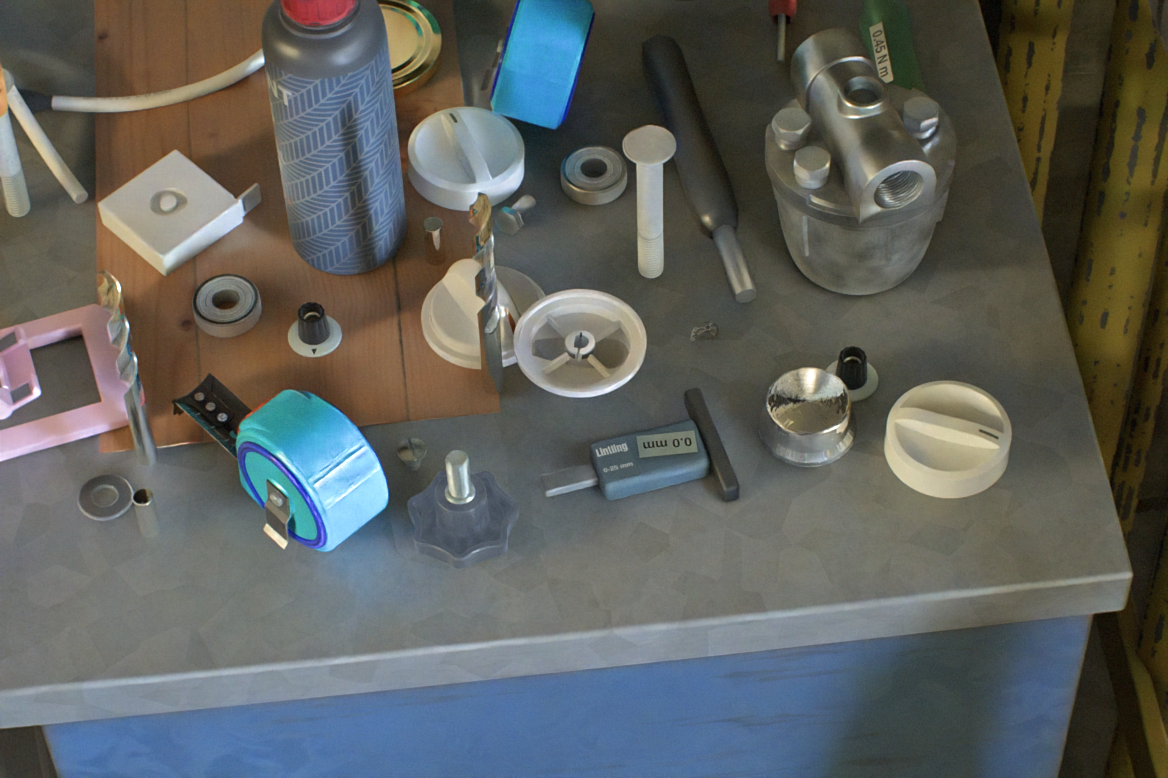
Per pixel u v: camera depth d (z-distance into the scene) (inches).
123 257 56.46
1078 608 52.39
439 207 57.03
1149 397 88.04
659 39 58.54
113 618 51.63
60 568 52.28
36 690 50.82
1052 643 53.69
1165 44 51.78
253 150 58.02
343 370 54.72
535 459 53.50
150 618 51.62
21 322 55.65
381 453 53.65
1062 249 85.17
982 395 53.41
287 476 50.63
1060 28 74.35
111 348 54.77
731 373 54.57
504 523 51.89
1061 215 83.94
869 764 56.43
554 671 52.07
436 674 51.72
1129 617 67.78
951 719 55.44
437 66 59.10
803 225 53.78
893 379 54.41
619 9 60.19
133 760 53.37
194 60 59.52
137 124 58.51
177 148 58.10
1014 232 56.45
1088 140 81.47
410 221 56.84
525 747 54.49
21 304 55.91
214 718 52.53
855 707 54.68
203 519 52.86
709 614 51.45
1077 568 51.84
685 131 57.12
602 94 58.79
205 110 58.69
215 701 51.64
